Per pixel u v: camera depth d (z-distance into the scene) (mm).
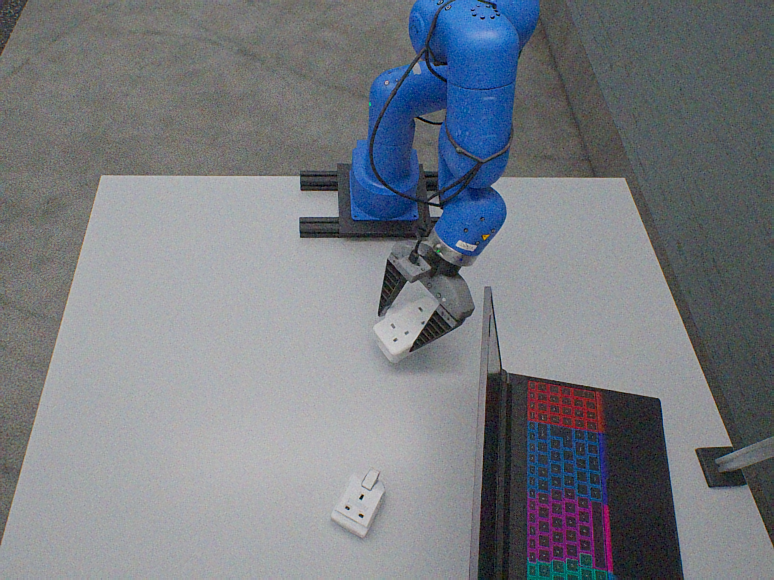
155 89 2545
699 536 806
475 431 863
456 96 613
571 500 803
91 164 2275
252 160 2357
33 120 2381
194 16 2862
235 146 2393
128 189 1065
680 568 764
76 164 2269
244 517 771
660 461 841
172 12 2865
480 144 634
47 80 2521
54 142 2323
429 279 793
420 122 2567
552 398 882
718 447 868
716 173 1697
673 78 1905
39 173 2229
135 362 880
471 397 893
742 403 1595
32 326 1873
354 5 3027
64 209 2143
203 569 734
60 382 853
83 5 2838
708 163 1732
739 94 1600
